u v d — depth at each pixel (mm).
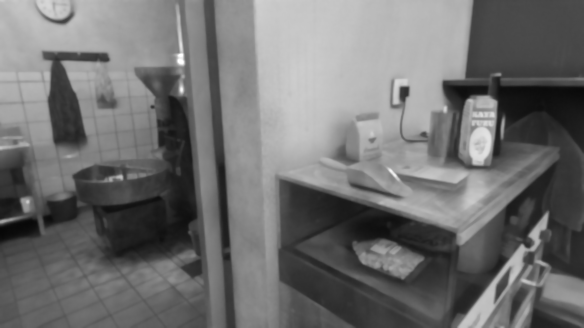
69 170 3730
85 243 3015
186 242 2996
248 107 780
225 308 1018
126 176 2883
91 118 3797
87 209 3792
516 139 1389
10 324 2047
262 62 745
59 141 3624
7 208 3105
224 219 997
